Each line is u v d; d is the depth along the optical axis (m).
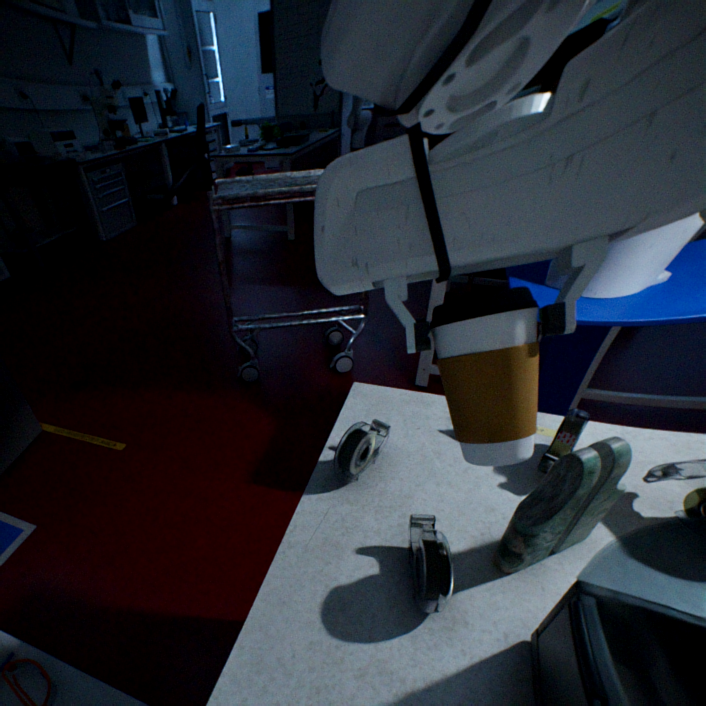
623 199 0.217
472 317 0.241
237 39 6.561
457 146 0.223
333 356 2.474
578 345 0.940
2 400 1.879
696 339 2.301
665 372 2.126
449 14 0.212
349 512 0.514
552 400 1.049
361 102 3.540
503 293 0.237
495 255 0.236
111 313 3.154
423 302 2.897
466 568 0.448
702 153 0.211
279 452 1.912
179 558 1.543
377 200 0.251
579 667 0.276
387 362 2.383
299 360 2.470
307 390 2.246
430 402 0.658
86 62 4.869
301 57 4.354
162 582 1.476
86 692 0.878
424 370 2.097
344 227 0.257
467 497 0.517
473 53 0.226
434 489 0.531
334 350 2.522
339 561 0.466
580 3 0.225
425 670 0.377
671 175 0.213
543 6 0.217
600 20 2.752
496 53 0.238
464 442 0.275
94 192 4.287
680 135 0.212
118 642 1.329
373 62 0.221
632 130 0.215
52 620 1.397
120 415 2.208
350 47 0.212
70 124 4.715
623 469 0.366
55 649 1.323
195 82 5.854
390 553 0.469
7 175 3.505
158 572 1.507
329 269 0.263
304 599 0.437
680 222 0.789
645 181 0.215
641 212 0.217
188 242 4.283
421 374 2.118
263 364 2.468
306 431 2.004
